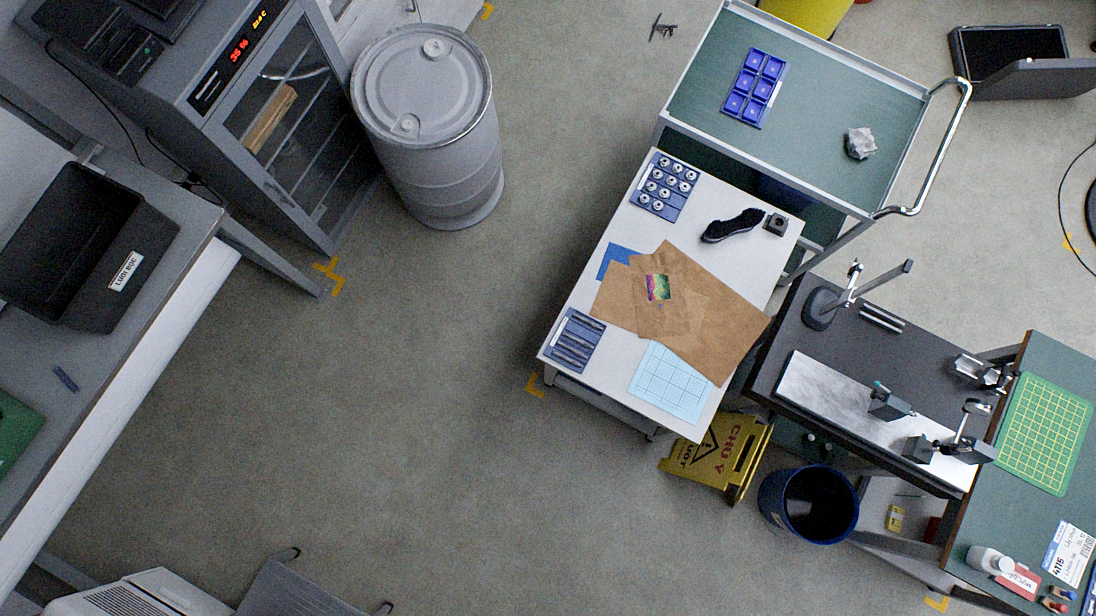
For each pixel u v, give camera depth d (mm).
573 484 2561
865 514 2404
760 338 2355
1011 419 1850
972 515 1791
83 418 1701
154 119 1818
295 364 2645
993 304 2765
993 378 1797
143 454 2553
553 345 1914
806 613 2472
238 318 2683
